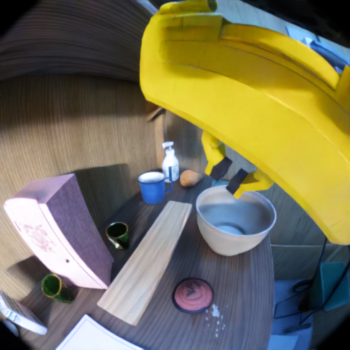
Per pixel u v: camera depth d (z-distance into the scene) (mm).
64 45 81
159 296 176
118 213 395
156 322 129
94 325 100
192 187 532
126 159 429
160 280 207
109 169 364
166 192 505
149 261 228
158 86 86
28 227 95
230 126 66
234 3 190
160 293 182
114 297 152
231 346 73
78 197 162
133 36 118
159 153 610
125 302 147
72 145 242
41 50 60
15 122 108
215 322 122
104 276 174
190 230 328
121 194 426
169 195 485
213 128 75
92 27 71
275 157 54
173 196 478
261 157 61
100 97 282
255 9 173
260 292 154
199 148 574
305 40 134
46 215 95
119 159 398
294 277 649
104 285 165
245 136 62
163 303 163
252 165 515
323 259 482
